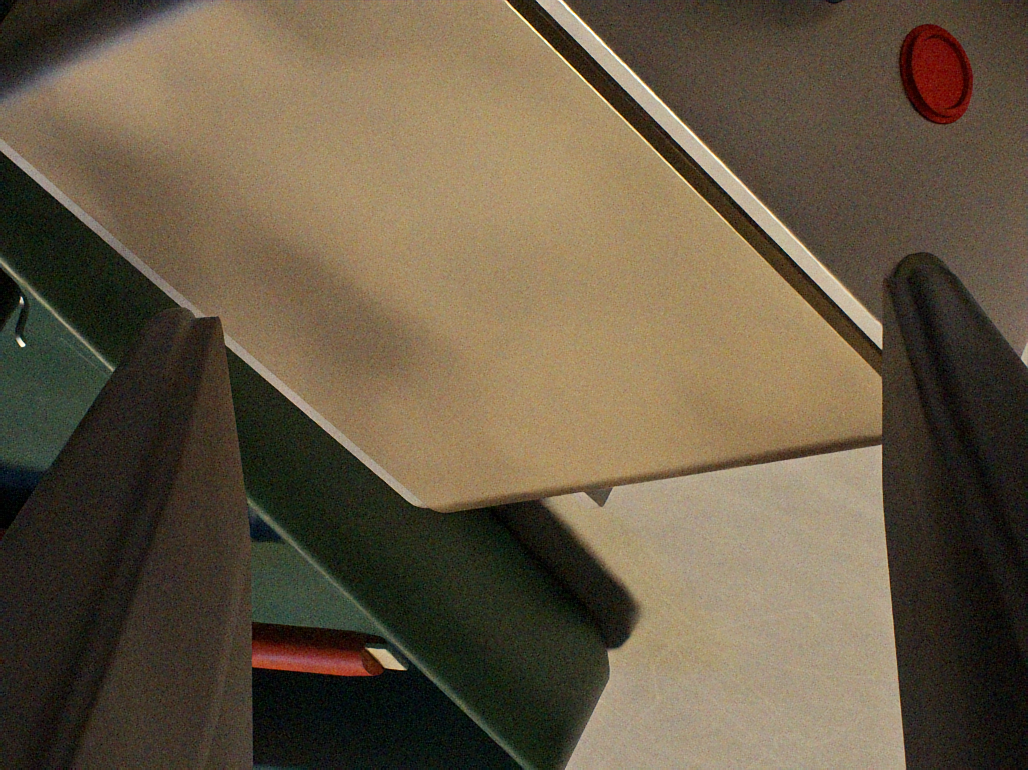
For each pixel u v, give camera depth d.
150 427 0.095
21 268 0.194
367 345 0.152
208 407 0.101
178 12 0.131
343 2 0.123
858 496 0.202
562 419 0.149
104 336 0.199
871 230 0.127
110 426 0.095
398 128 0.131
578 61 0.119
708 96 0.121
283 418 0.212
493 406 0.151
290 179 0.140
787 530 0.212
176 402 0.098
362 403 0.159
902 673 0.105
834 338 0.129
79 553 0.087
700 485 0.212
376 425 0.160
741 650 0.235
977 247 0.132
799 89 0.125
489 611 0.229
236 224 0.147
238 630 0.105
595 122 0.122
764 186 0.123
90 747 0.079
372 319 0.149
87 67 0.139
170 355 0.100
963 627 0.088
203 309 0.158
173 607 0.092
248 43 0.130
